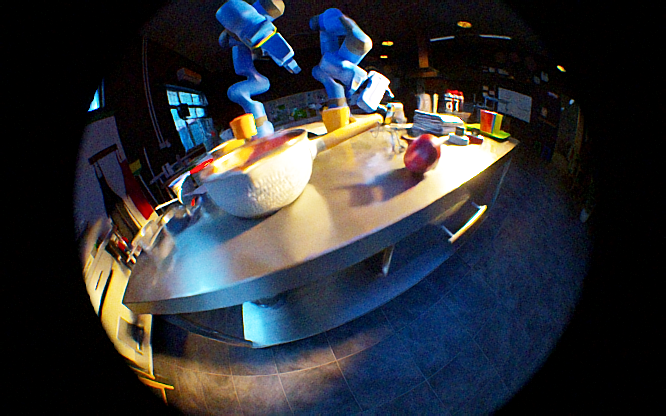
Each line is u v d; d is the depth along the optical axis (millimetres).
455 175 230
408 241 240
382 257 292
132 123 555
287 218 211
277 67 4402
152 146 1061
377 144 411
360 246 175
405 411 189
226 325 646
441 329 507
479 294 562
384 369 426
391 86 6491
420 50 3033
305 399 317
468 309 527
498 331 319
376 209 197
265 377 405
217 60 2578
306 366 482
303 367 477
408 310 655
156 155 1167
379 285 643
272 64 4246
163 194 1295
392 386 337
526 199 945
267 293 162
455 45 2759
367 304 581
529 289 357
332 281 702
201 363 356
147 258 164
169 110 1357
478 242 840
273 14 185
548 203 713
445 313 569
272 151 159
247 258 161
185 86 1716
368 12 1934
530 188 1044
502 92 2298
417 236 246
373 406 259
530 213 788
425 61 3183
